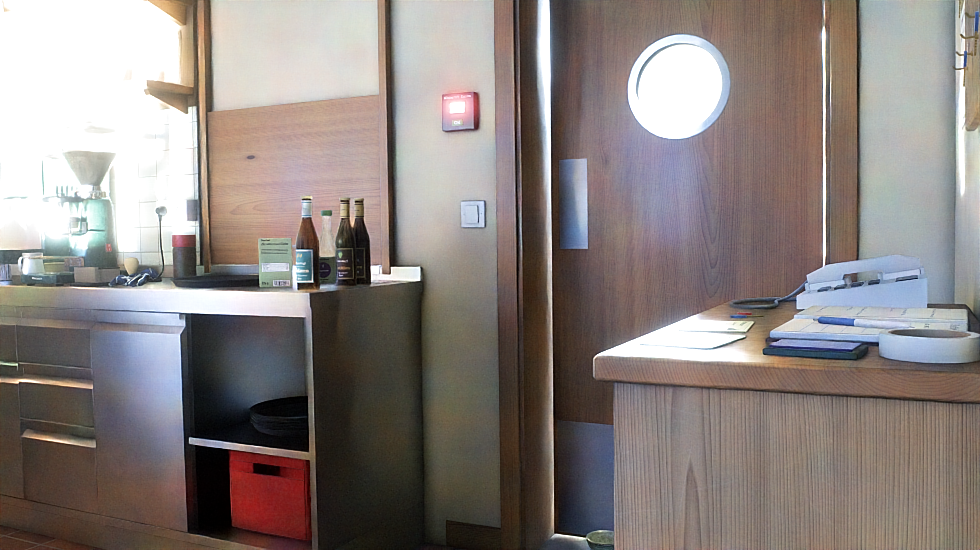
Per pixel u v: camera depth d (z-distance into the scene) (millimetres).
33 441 2961
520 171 2764
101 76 3270
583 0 2886
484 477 2878
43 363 2916
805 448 899
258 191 3201
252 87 3221
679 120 8950
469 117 2806
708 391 941
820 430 892
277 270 2667
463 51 2833
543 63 2918
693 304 2778
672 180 2787
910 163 2275
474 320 2865
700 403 945
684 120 8954
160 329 2680
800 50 2597
